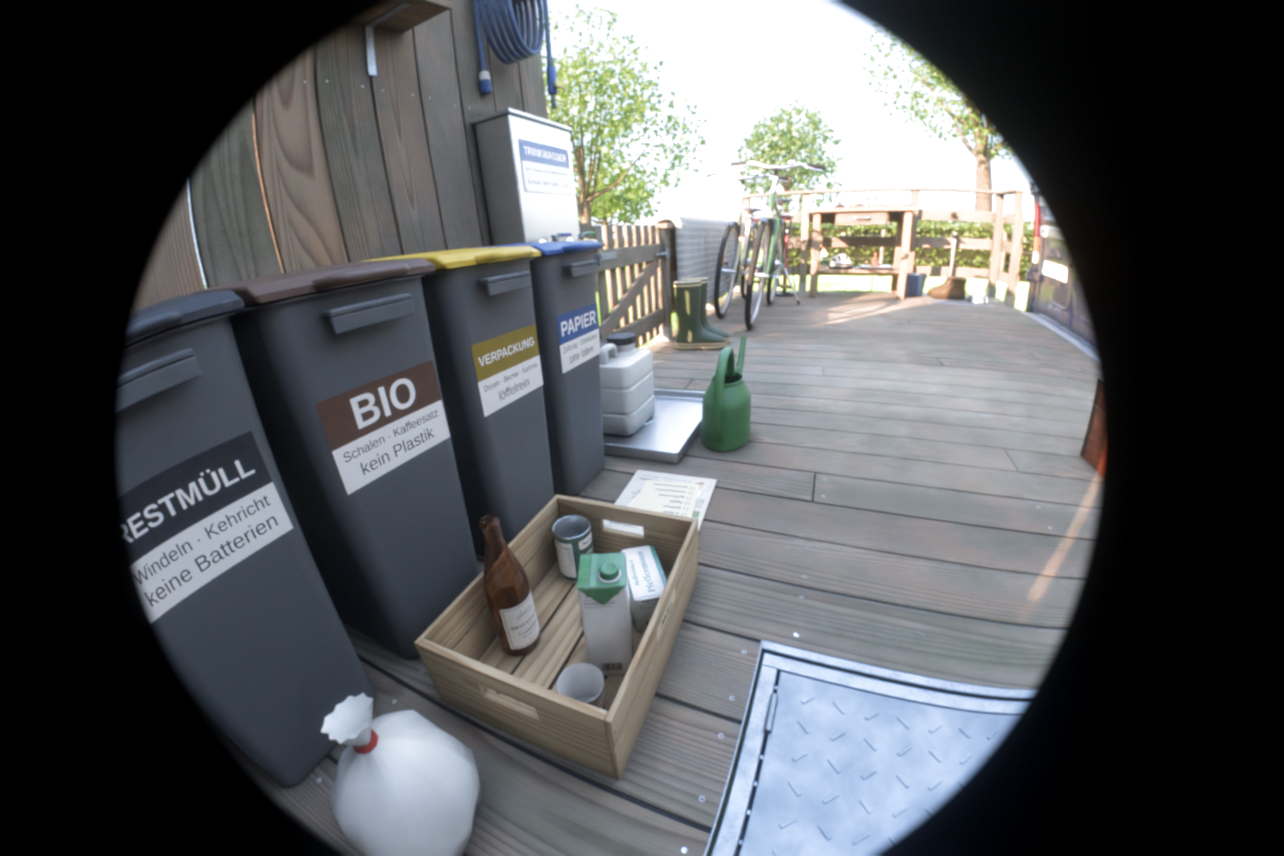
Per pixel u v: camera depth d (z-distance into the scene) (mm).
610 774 511
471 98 1164
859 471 1126
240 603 429
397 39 904
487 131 1168
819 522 950
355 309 489
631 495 1114
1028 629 606
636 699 532
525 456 900
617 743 481
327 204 859
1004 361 1879
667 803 478
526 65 1345
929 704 544
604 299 1996
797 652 657
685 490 1111
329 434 512
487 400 768
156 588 341
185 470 368
